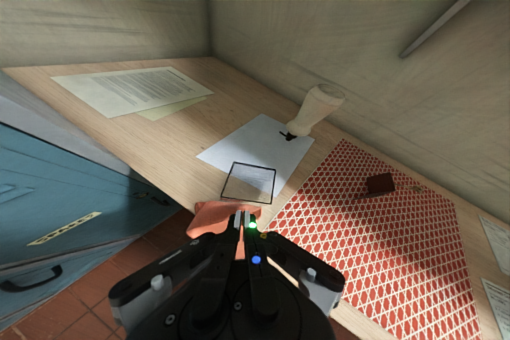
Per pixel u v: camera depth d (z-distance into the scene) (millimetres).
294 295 65
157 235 738
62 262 359
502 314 262
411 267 267
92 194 240
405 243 294
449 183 446
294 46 398
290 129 320
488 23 229
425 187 431
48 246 271
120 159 234
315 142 417
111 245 493
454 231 354
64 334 508
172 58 491
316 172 344
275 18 374
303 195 296
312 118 273
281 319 56
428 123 364
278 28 387
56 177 176
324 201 301
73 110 270
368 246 268
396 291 235
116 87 331
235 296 63
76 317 534
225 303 60
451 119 336
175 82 402
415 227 327
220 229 215
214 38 514
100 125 267
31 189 164
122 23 353
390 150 470
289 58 428
